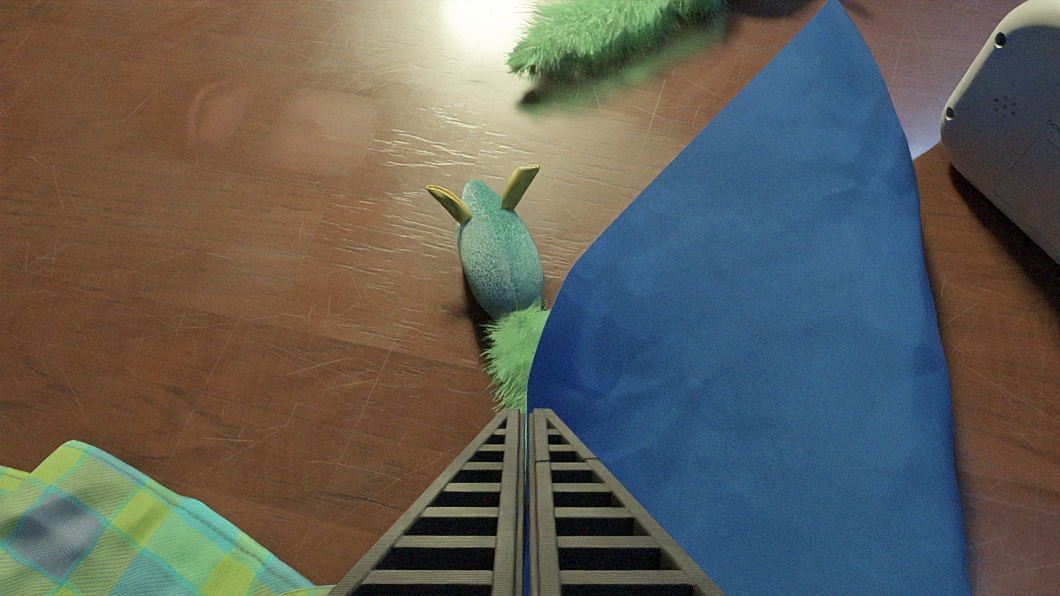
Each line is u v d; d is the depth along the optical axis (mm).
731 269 241
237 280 305
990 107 271
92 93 363
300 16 379
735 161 251
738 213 246
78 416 281
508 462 131
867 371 227
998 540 237
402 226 312
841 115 260
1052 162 258
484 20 368
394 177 325
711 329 236
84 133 351
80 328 300
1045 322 272
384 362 283
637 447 226
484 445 140
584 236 304
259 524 257
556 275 296
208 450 271
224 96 356
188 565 249
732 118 255
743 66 341
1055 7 234
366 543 251
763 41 348
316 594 230
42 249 320
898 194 256
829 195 248
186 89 360
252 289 303
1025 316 273
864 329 231
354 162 331
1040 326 271
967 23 345
